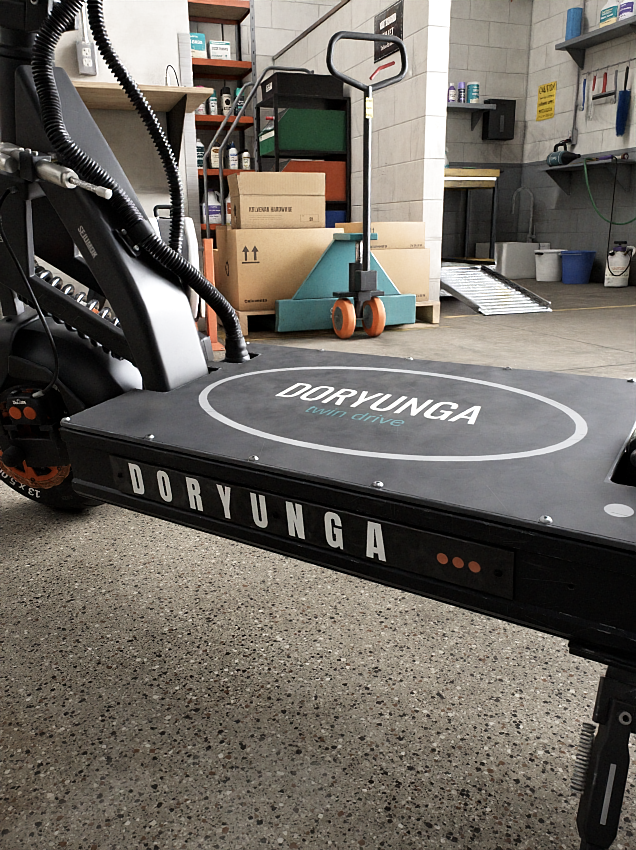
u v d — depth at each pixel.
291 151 4.245
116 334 0.990
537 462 0.627
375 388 0.854
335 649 0.810
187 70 3.024
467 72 6.195
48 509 1.229
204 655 0.802
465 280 4.275
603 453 0.633
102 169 0.877
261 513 0.697
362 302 3.051
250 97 4.522
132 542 1.095
